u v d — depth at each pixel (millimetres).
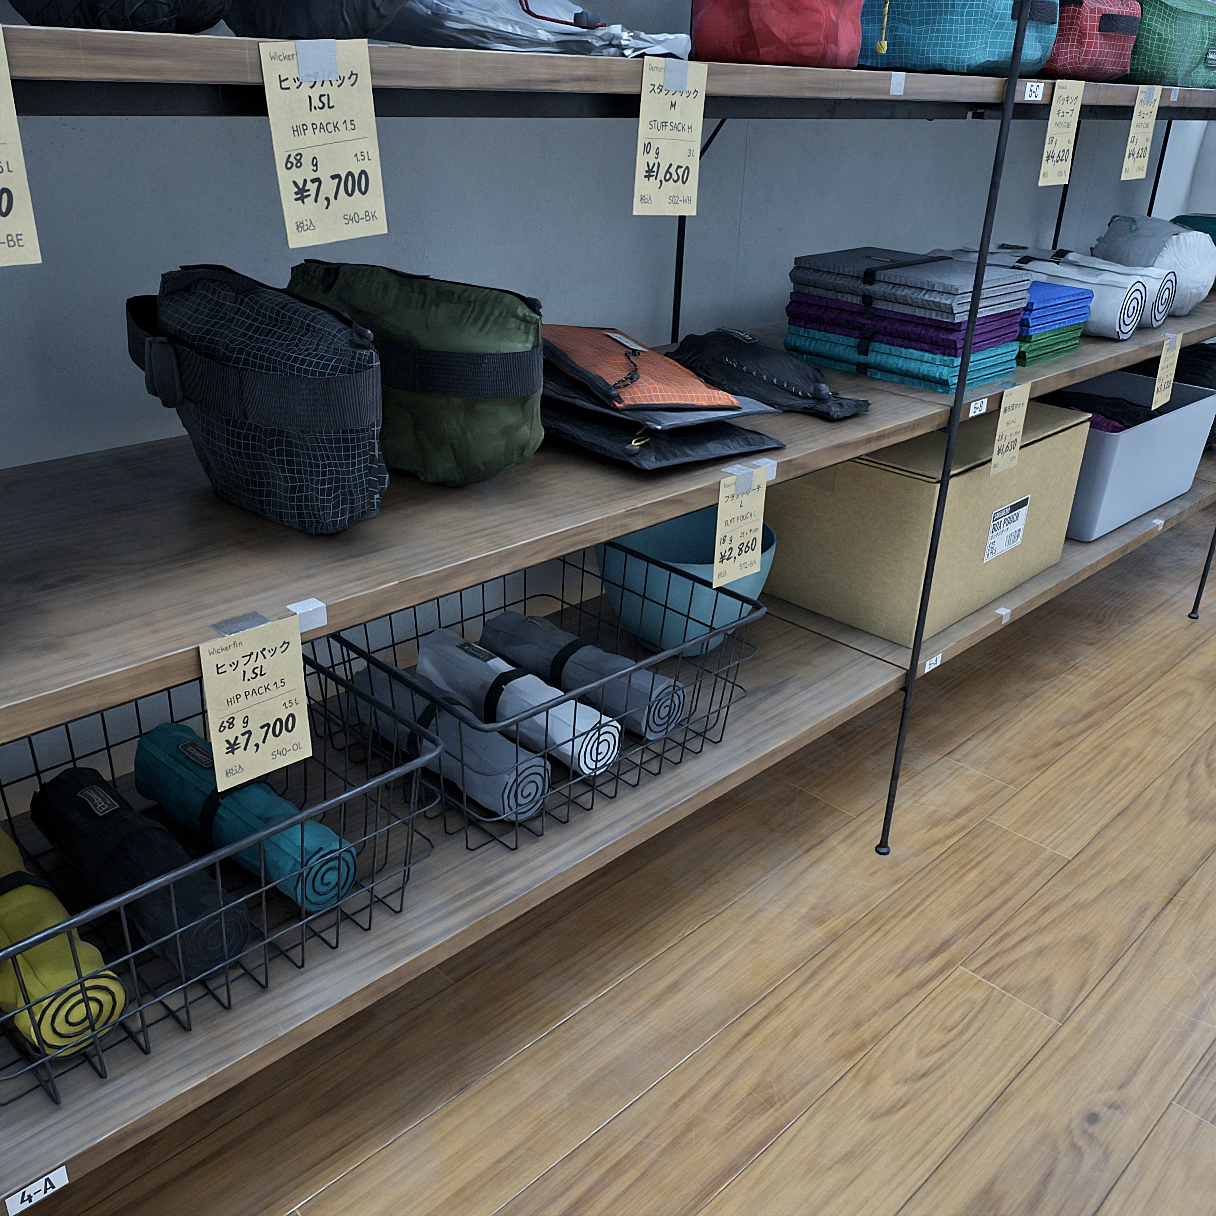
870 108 843
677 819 930
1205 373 1826
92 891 762
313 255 948
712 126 1232
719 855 1220
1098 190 1942
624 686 990
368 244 981
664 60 655
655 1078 946
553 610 1301
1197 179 2218
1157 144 2050
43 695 515
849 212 1458
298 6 629
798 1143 893
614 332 985
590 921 1118
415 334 742
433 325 741
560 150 1096
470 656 1018
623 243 1194
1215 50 1314
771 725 1040
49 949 668
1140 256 1481
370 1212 826
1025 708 1534
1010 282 1088
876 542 1183
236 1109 903
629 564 1081
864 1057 974
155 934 715
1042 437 1277
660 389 851
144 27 539
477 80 572
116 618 585
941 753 1423
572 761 853
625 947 1086
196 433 744
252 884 814
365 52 524
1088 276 1334
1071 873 1214
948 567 1193
